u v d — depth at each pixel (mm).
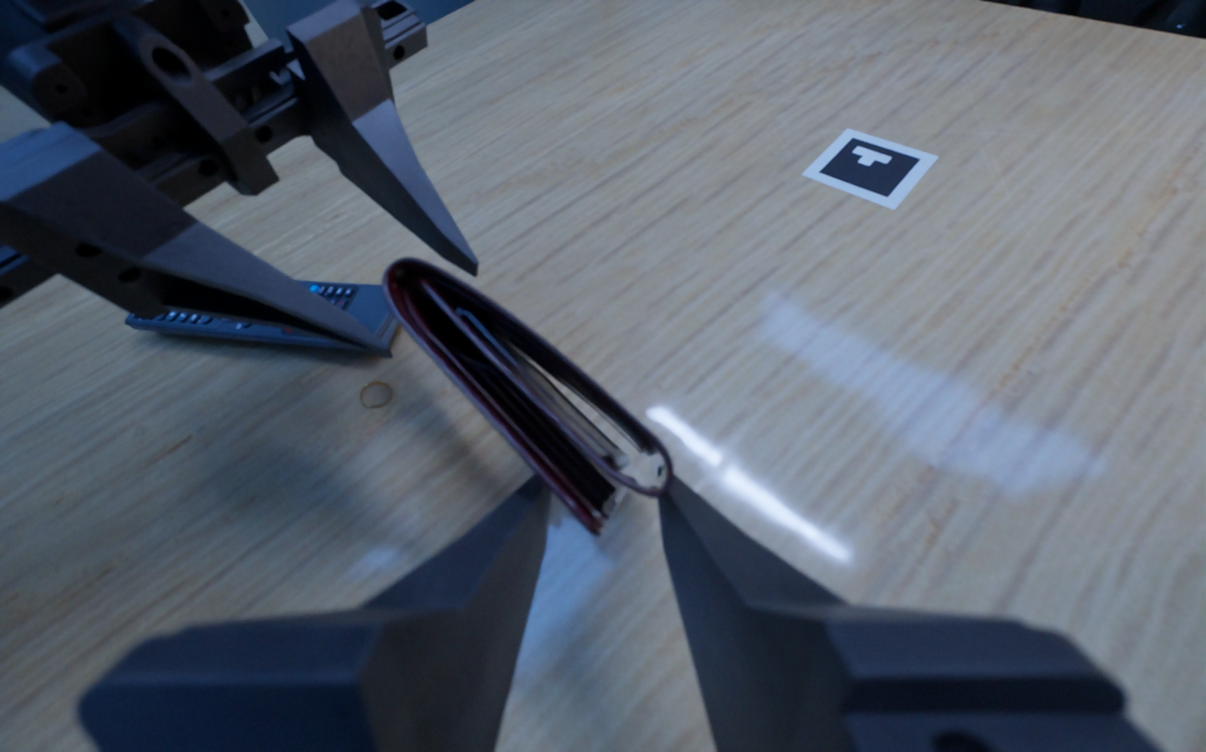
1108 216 280
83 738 200
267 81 141
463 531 227
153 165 128
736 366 257
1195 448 205
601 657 192
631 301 292
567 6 546
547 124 415
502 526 90
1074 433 215
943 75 378
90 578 239
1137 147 307
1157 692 164
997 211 293
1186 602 177
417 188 144
